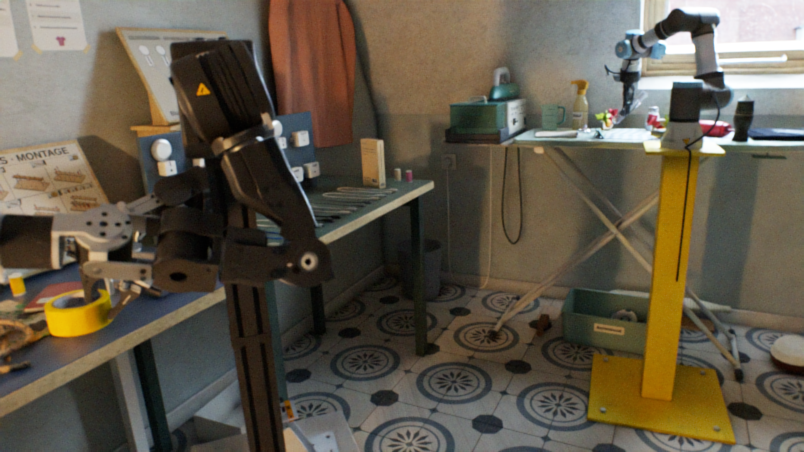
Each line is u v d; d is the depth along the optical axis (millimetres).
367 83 2892
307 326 2580
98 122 1558
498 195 2821
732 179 2323
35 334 960
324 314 2553
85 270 556
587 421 1851
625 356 2246
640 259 2153
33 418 1461
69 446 1562
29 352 900
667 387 1903
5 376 827
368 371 2226
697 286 2507
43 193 1342
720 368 2122
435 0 2438
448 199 2924
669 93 2304
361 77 2834
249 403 894
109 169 1604
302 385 2145
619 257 2632
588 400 1966
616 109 2270
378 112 2994
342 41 2528
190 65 587
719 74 1674
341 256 2818
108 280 1123
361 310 2794
